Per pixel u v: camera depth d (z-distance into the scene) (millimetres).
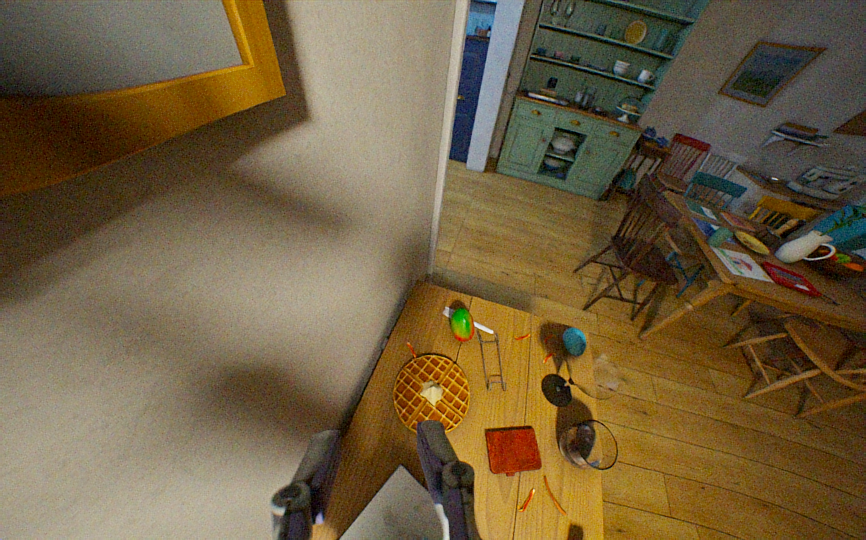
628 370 1444
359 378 524
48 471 90
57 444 90
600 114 2281
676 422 1248
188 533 165
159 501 138
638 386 1379
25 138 58
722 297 1998
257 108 142
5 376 75
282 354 241
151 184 101
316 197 227
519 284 1823
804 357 1638
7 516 86
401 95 328
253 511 248
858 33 1652
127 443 115
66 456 93
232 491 208
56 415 88
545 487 441
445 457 88
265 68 118
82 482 100
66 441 92
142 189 98
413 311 678
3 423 78
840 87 1823
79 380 92
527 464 454
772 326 1828
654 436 1194
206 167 124
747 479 1070
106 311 96
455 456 90
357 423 485
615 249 1518
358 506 396
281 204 188
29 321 76
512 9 1811
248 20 101
